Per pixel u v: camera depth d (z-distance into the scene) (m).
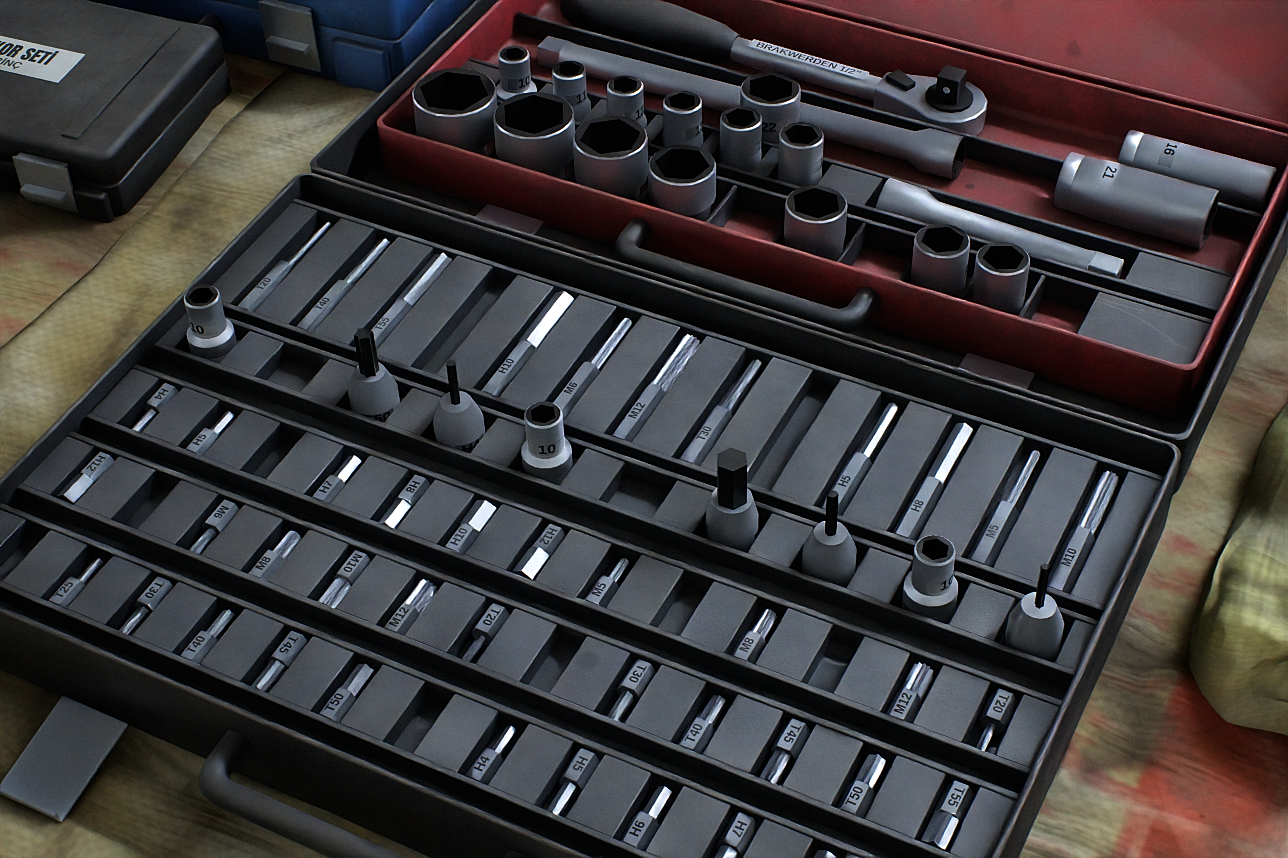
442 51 1.152
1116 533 0.883
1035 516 0.891
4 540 0.901
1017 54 1.149
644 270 0.998
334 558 0.887
